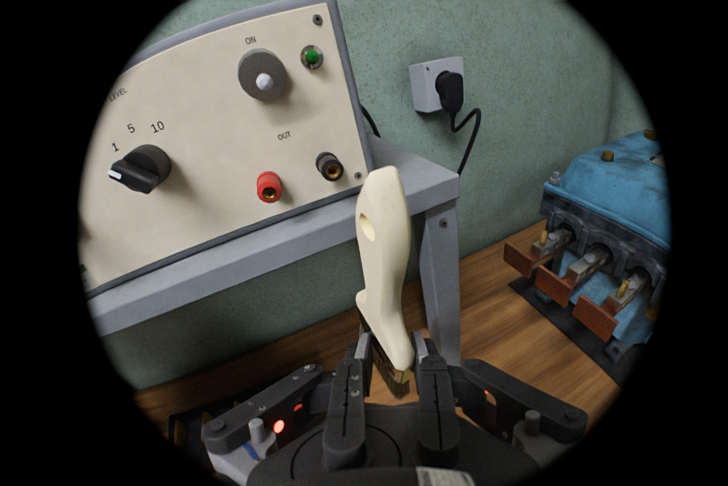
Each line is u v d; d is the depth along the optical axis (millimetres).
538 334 473
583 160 382
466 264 671
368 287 114
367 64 400
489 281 609
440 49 426
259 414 86
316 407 113
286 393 100
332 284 584
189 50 119
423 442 63
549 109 573
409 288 645
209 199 158
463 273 648
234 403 401
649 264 282
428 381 96
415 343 144
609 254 343
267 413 89
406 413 86
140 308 149
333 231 175
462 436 73
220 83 132
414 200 187
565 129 622
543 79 528
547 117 582
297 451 70
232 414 85
